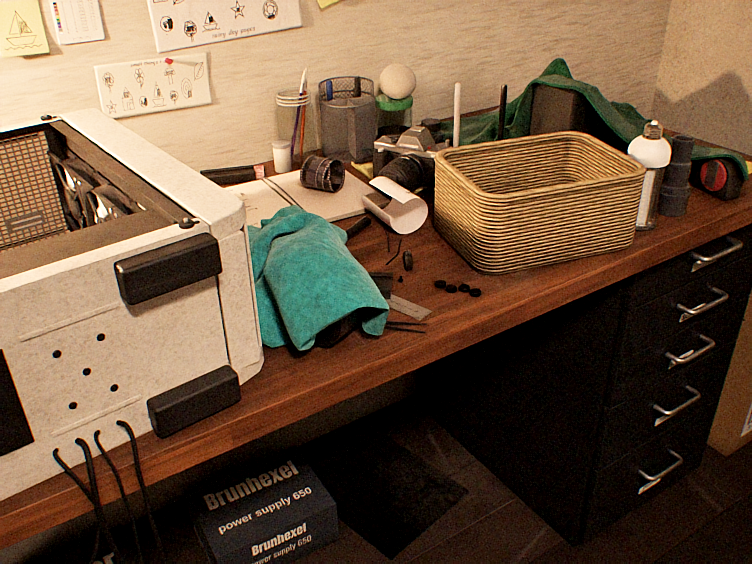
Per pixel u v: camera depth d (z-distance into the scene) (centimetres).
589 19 172.8
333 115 136.7
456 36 153.2
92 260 63.4
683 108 192.3
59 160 96.3
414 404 190.4
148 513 73.5
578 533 149.0
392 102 138.3
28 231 103.3
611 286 119.3
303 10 131.6
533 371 143.9
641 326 123.4
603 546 150.6
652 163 104.4
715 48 179.8
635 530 153.9
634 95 194.2
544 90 128.4
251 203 120.1
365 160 134.8
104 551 143.7
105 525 70.5
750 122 177.9
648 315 123.1
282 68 134.2
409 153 121.8
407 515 158.6
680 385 141.9
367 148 142.3
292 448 161.8
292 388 79.8
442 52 152.9
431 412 185.1
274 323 86.1
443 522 156.8
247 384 80.5
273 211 117.3
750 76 174.5
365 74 144.7
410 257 102.6
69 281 62.4
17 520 66.1
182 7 119.5
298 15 131.0
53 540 149.3
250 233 106.1
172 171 80.9
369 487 165.9
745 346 158.3
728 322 141.8
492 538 152.9
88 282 63.5
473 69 159.6
